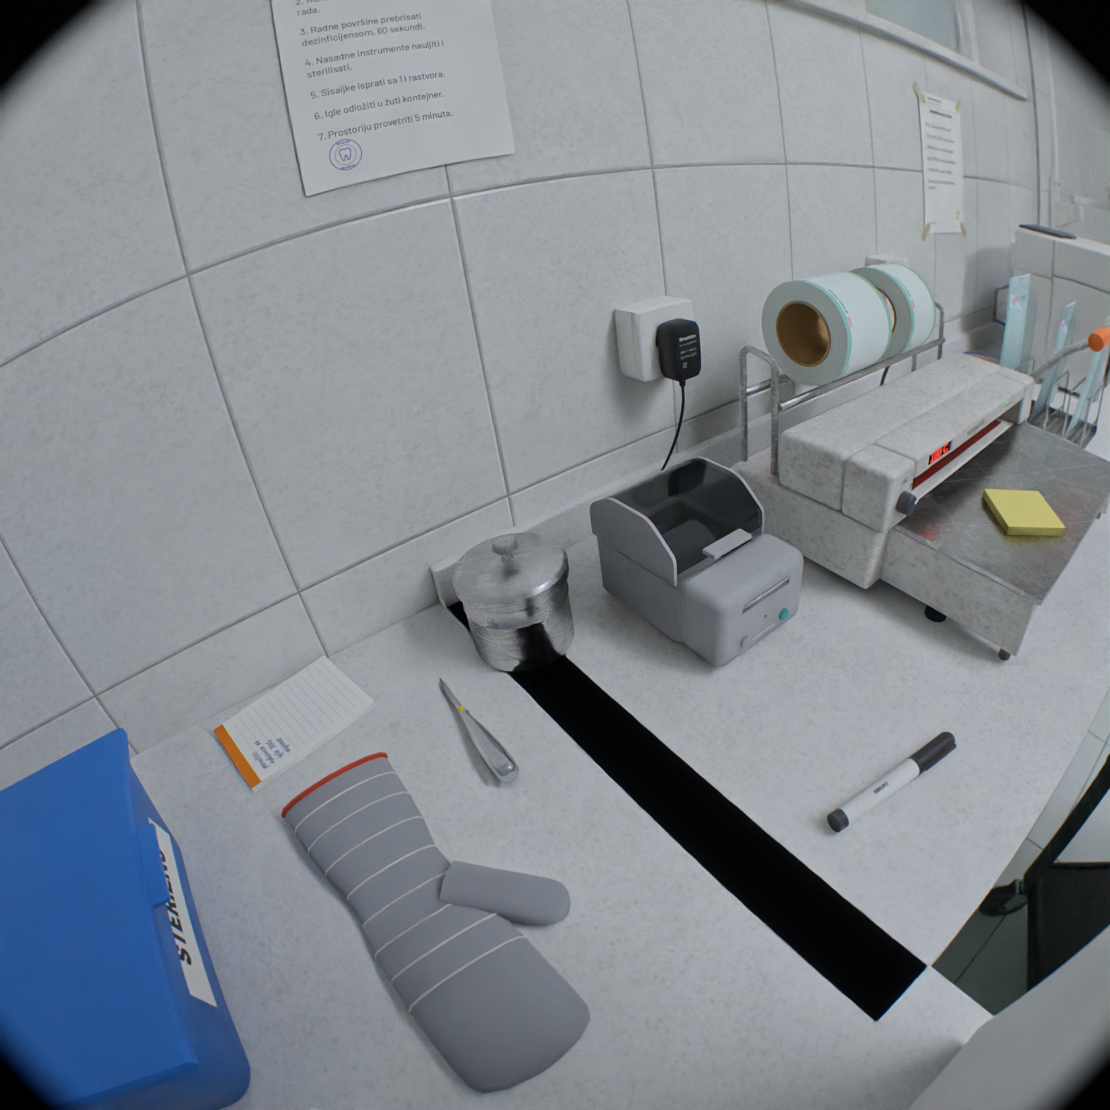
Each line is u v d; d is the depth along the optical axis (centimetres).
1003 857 37.0
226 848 48.1
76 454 44.0
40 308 36.8
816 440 60.8
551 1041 31.9
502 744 55.2
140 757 57.6
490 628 59.1
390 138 47.1
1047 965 76.1
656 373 70.8
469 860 46.0
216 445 51.7
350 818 46.8
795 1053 30.0
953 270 108.3
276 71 38.6
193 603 56.3
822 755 48.9
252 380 51.2
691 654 60.9
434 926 39.8
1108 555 61.1
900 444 58.4
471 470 68.3
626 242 65.9
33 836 34.7
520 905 40.3
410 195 51.2
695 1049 31.7
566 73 52.2
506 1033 32.4
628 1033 33.4
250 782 53.1
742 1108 27.7
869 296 63.2
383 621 70.1
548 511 75.9
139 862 33.6
